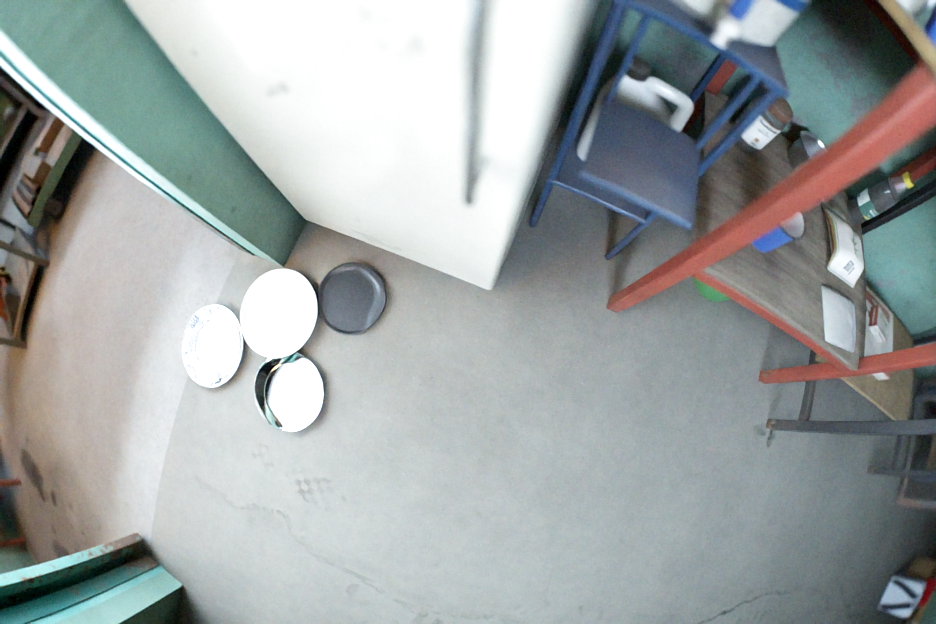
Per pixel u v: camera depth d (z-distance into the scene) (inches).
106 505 26.93
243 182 22.25
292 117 14.22
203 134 16.66
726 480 27.68
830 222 17.47
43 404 29.14
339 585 26.49
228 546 26.93
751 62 8.97
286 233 30.46
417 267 32.00
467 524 27.77
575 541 27.23
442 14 6.97
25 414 28.63
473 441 29.16
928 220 12.05
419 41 8.12
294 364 30.34
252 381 30.19
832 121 15.34
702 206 18.46
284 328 30.78
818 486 26.52
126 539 23.62
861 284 17.48
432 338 30.82
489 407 29.68
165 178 15.38
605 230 32.57
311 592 26.24
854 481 25.93
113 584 17.71
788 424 25.11
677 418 29.12
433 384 30.09
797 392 29.04
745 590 24.62
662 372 29.97
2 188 39.97
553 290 31.49
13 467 26.33
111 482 27.62
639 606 25.40
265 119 15.05
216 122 17.16
